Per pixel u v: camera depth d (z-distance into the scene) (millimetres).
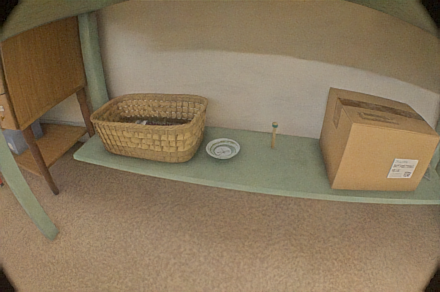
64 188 792
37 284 412
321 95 689
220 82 752
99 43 750
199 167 627
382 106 501
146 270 538
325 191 532
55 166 913
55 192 745
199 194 788
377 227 602
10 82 454
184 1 610
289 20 579
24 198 463
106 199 757
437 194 452
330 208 703
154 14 652
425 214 589
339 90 579
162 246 609
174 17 649
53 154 795
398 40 489
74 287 449
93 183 826
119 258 561
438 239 470
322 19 547
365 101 522
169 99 750
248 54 675
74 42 714
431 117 577
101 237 617
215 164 637
